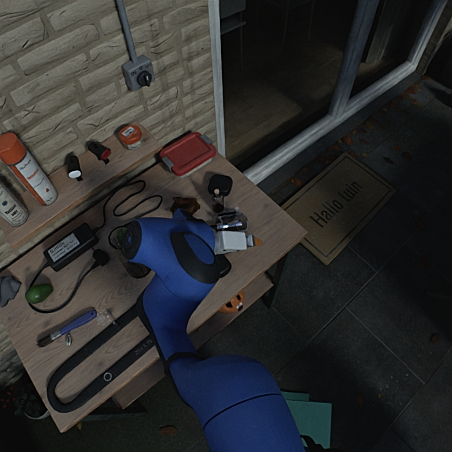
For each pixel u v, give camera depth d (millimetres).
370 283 1896
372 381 1633
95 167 969
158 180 1206
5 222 883
